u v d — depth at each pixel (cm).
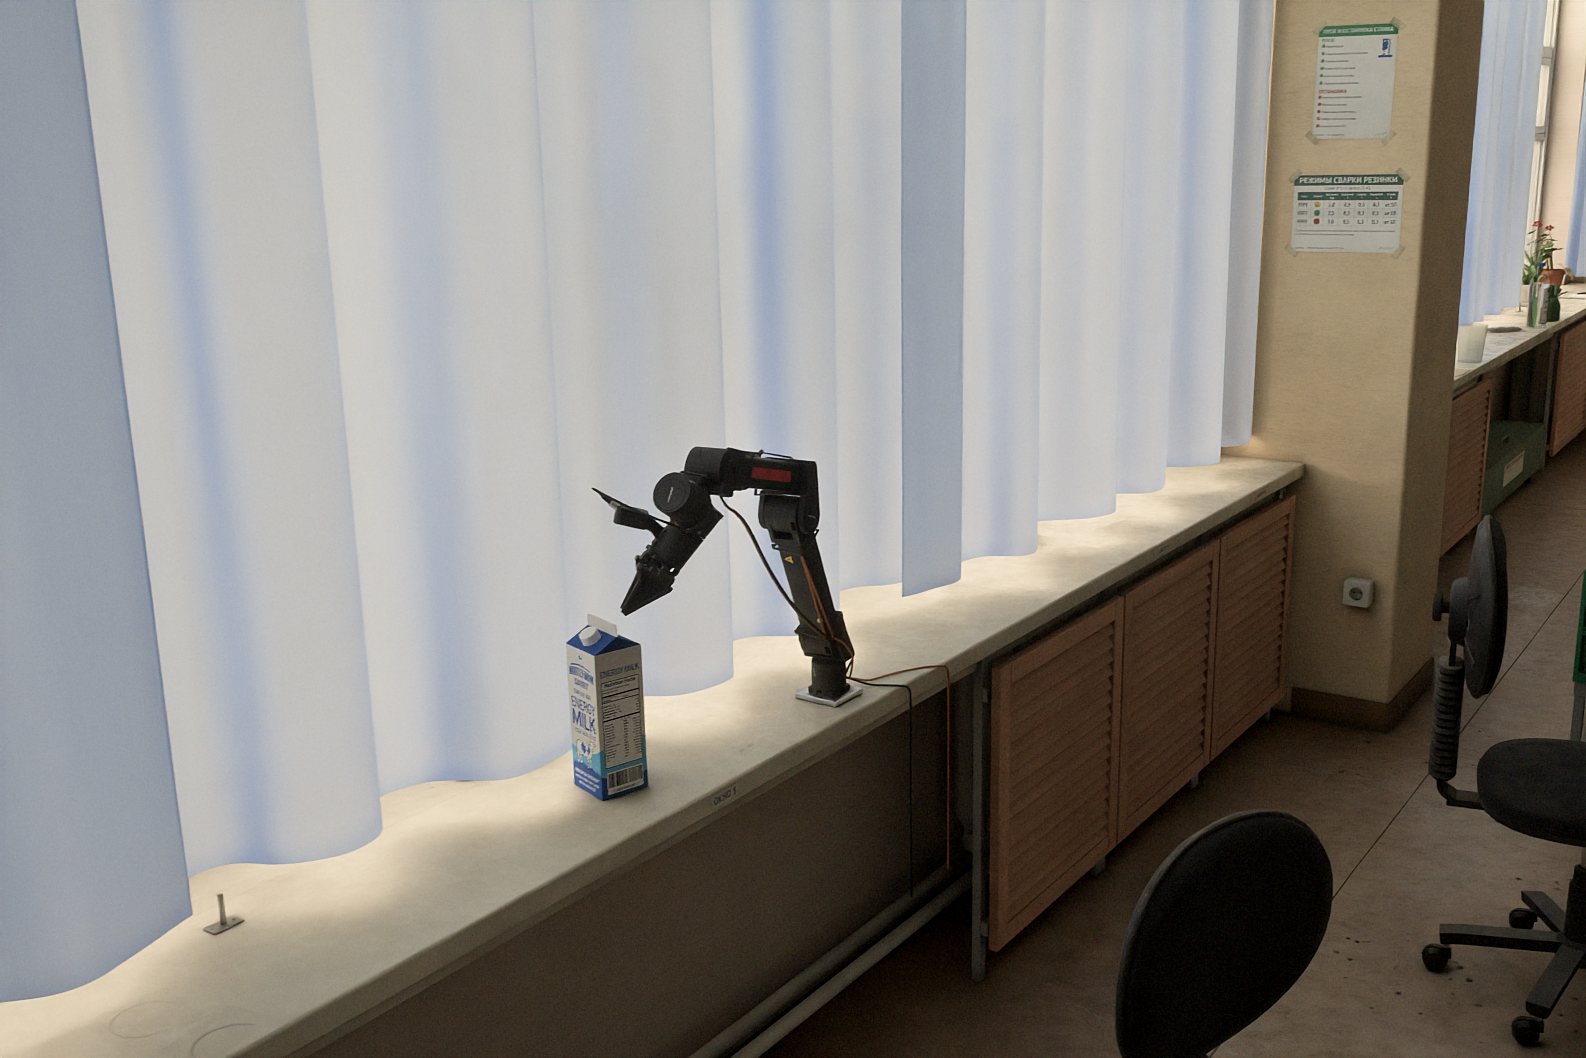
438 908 199.1
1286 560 449.9
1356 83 422.1
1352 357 438.4
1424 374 440.3
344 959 187.1
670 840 235.1
